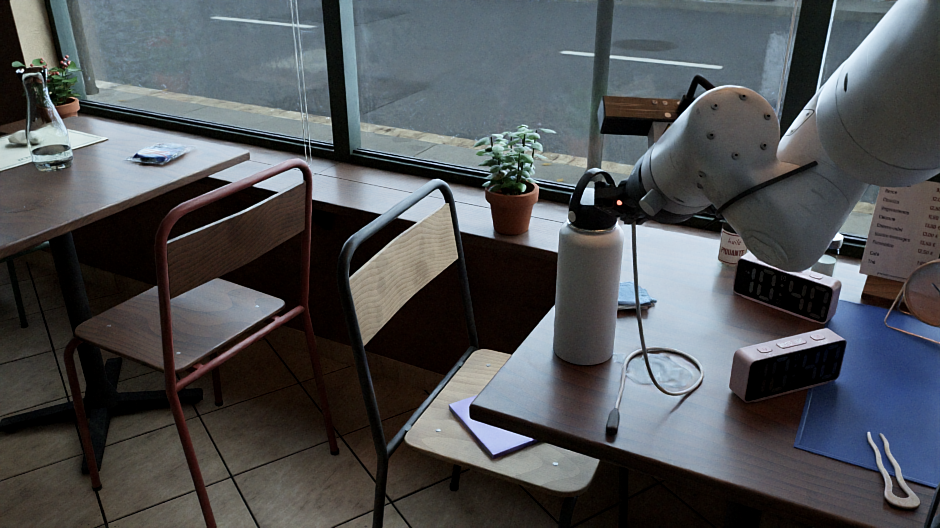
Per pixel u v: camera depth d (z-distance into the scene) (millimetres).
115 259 2862
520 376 1116
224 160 1977
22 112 2779
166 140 2124
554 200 2036
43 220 1629
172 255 1474
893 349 1175
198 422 2225
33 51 2680
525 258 2002
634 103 777
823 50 1600
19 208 1689
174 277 1500
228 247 1591
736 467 943
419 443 1435
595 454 990
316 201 2047
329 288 2387
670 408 1048
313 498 1952
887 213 1280
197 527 1865
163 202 2603
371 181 2171
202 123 2563
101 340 1758
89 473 1955
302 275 1881
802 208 580
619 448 975
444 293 2177
